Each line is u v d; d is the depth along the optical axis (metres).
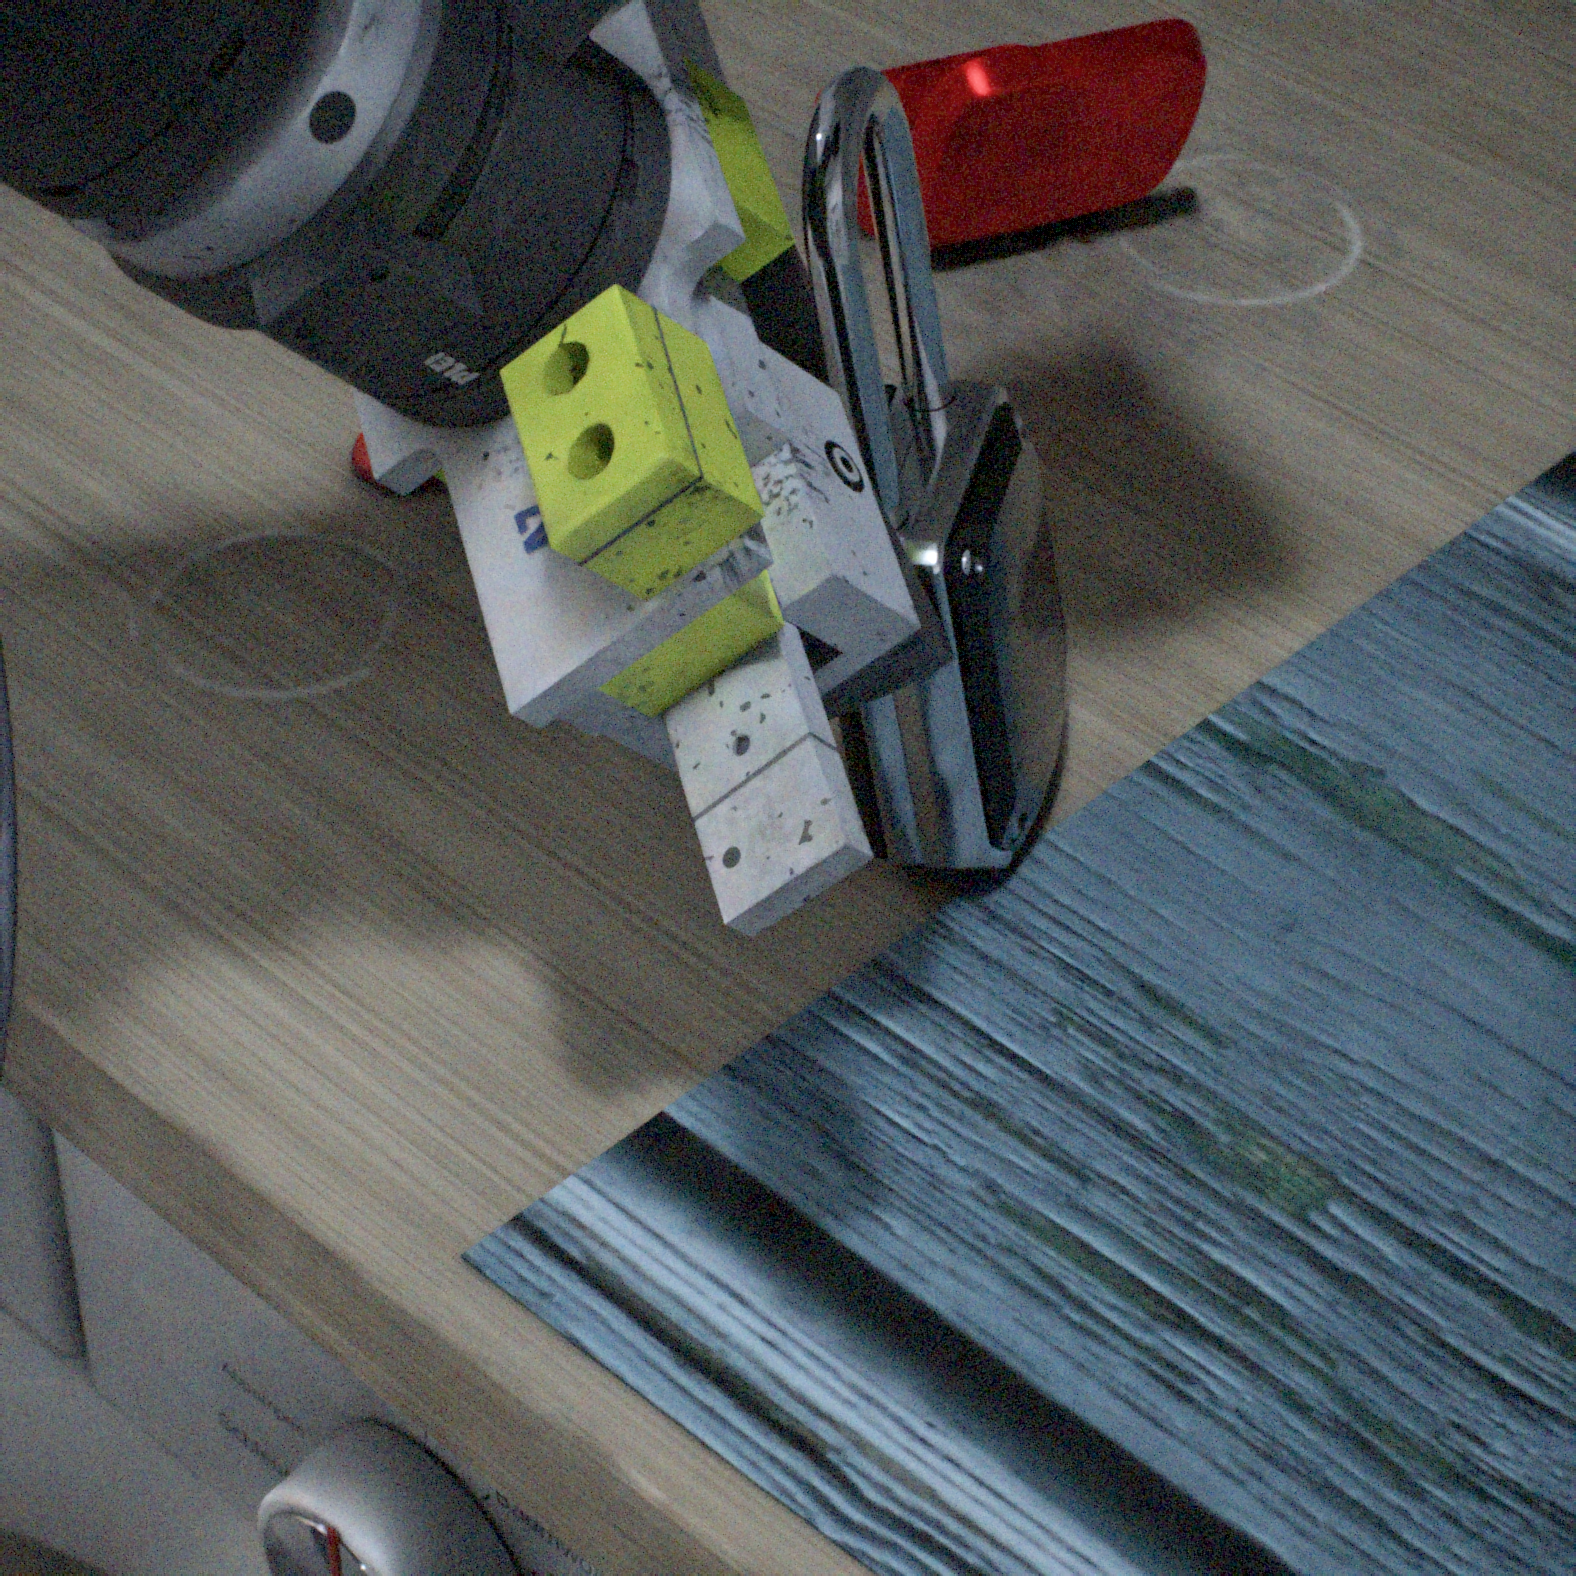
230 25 0.459
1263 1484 0.548
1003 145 0.745
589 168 0.506
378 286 0.482
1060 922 0.634
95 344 0.753
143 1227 0.717
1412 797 0.660
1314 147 0.817
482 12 0.489
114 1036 0.611
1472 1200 0.590
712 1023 0.617
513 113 0.495
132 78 0.456
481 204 0.494
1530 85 0.840
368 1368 0.590
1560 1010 0.621
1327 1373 0.564
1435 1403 0.560
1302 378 0.753
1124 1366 0.564
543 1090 0.605
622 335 0.487
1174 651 0.689
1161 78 0.747
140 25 0.452
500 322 0.508
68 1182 0.733
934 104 0.735
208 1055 0.609
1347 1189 0.591
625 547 0.488
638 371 0.483
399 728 0.669
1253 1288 0.576
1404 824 0.654
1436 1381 0.563
